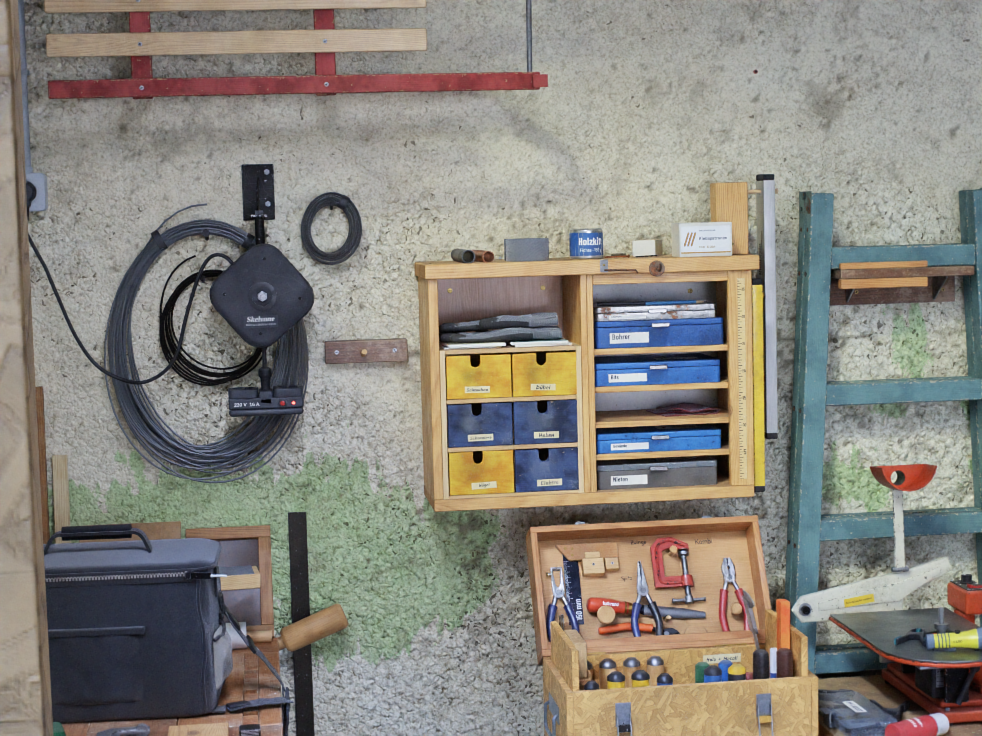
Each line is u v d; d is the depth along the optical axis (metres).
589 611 3.239
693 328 3.282
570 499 3.255
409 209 3.375
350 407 3.393
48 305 3.301
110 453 3.340
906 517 3.470
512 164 3.393
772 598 3.538
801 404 3.432
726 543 3.335
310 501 3.397
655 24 3.406
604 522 3.477
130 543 2.920
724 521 3.292
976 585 3.309
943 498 3.566
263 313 3.209
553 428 3.243
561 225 3.416
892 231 3.504
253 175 3.324
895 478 3.546
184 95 3.076
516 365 3.224
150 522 3.349
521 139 3.393
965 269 3.418
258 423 3.326
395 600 3.435
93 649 2.743
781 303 3.485
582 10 3.386
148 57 3.074
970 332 3.502
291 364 3.324
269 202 3.328
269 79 3.090
